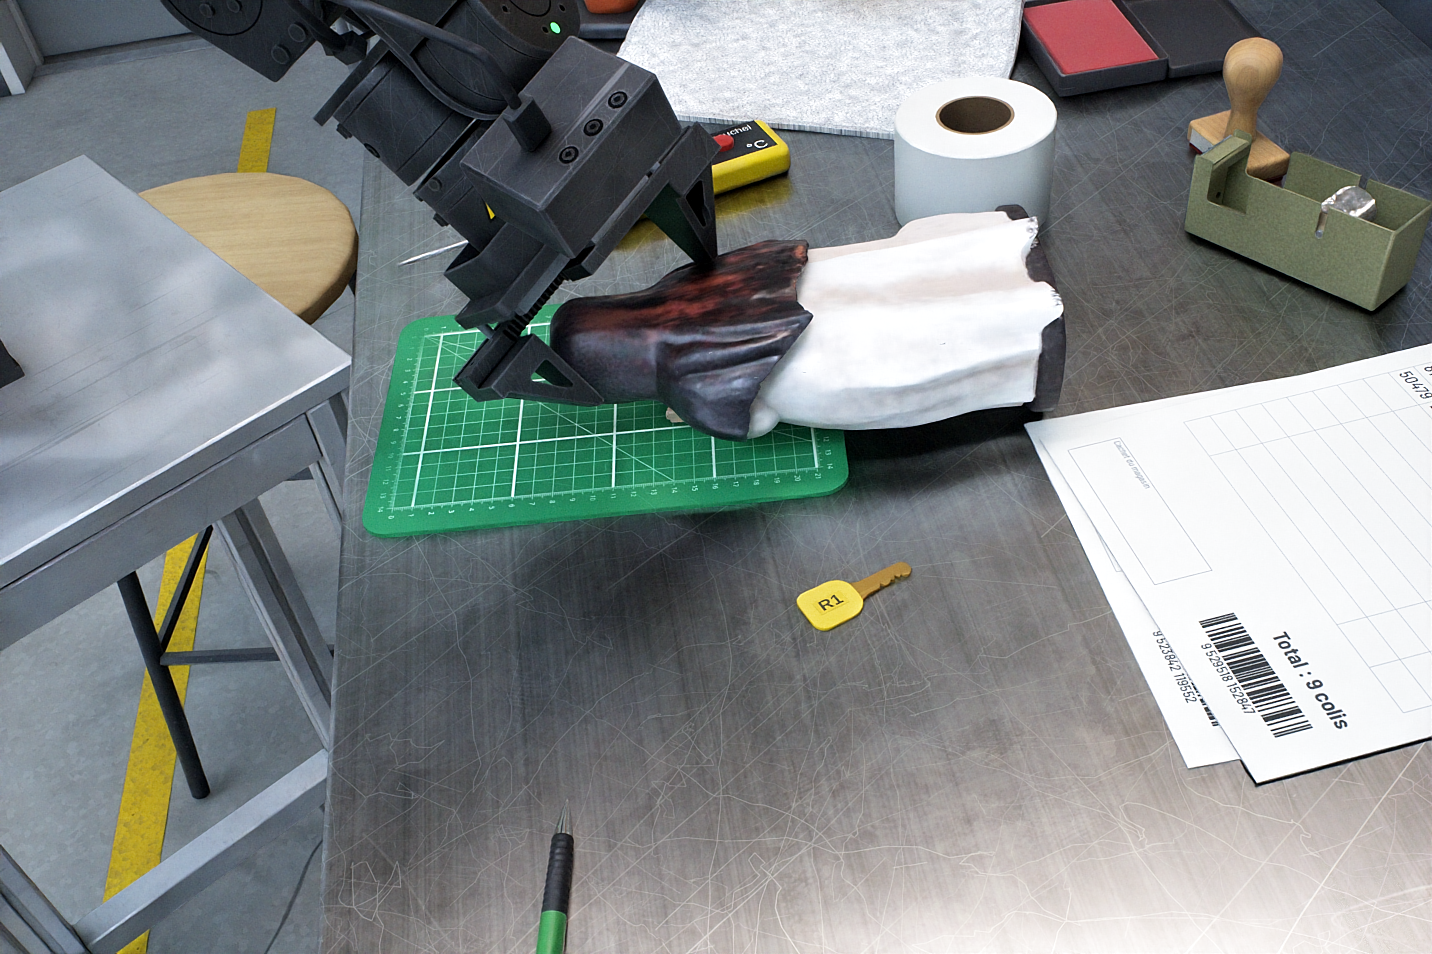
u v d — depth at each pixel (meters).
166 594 1.932
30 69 3.139
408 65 0.568
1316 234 0.717
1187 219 0.776
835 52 0.967
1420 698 0.549
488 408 0.735
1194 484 0.643
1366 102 0.860
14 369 0.848
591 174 0.496
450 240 0.858
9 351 0.875
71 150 2.878
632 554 0.653
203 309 0.886
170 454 0.787
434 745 0.586
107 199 0.996
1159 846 0.518
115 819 1.673
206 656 1.518
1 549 0.745
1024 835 0.527
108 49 3.205
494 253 0.595
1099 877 0.512
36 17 3.133
